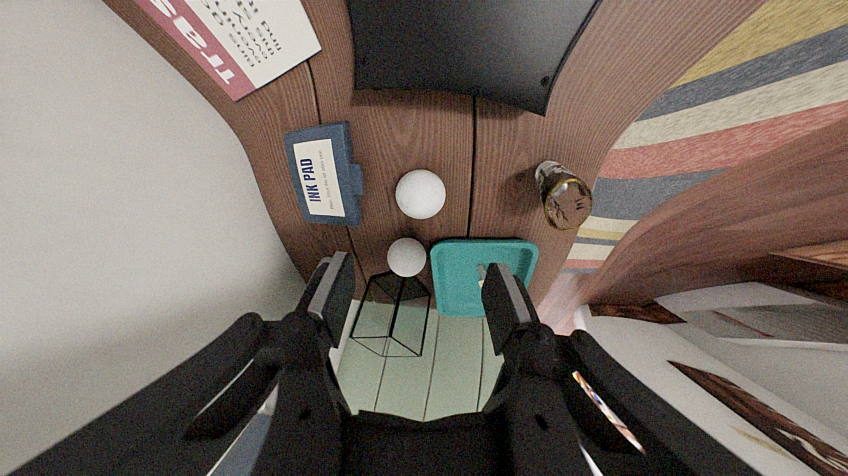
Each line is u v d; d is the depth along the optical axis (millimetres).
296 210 255
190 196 157
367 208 238
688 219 937
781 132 727
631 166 786
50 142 128
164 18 139
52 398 138
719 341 1287
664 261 1142
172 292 153
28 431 138
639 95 121
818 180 824
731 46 607
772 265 1087
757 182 825
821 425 1180
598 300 1555
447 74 107
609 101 122
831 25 611
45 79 131
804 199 867
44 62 132
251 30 127
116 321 141
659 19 106
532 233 224
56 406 139
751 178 815
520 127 153
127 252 139
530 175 181
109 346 142
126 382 150
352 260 97
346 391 429
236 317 201
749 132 721
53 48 134
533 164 173
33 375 133
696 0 105
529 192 193
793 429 1139
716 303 1238
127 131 141
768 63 633
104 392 146
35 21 134
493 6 82
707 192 849
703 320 1273
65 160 130
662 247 1069
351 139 186
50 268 128
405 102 157
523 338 62
